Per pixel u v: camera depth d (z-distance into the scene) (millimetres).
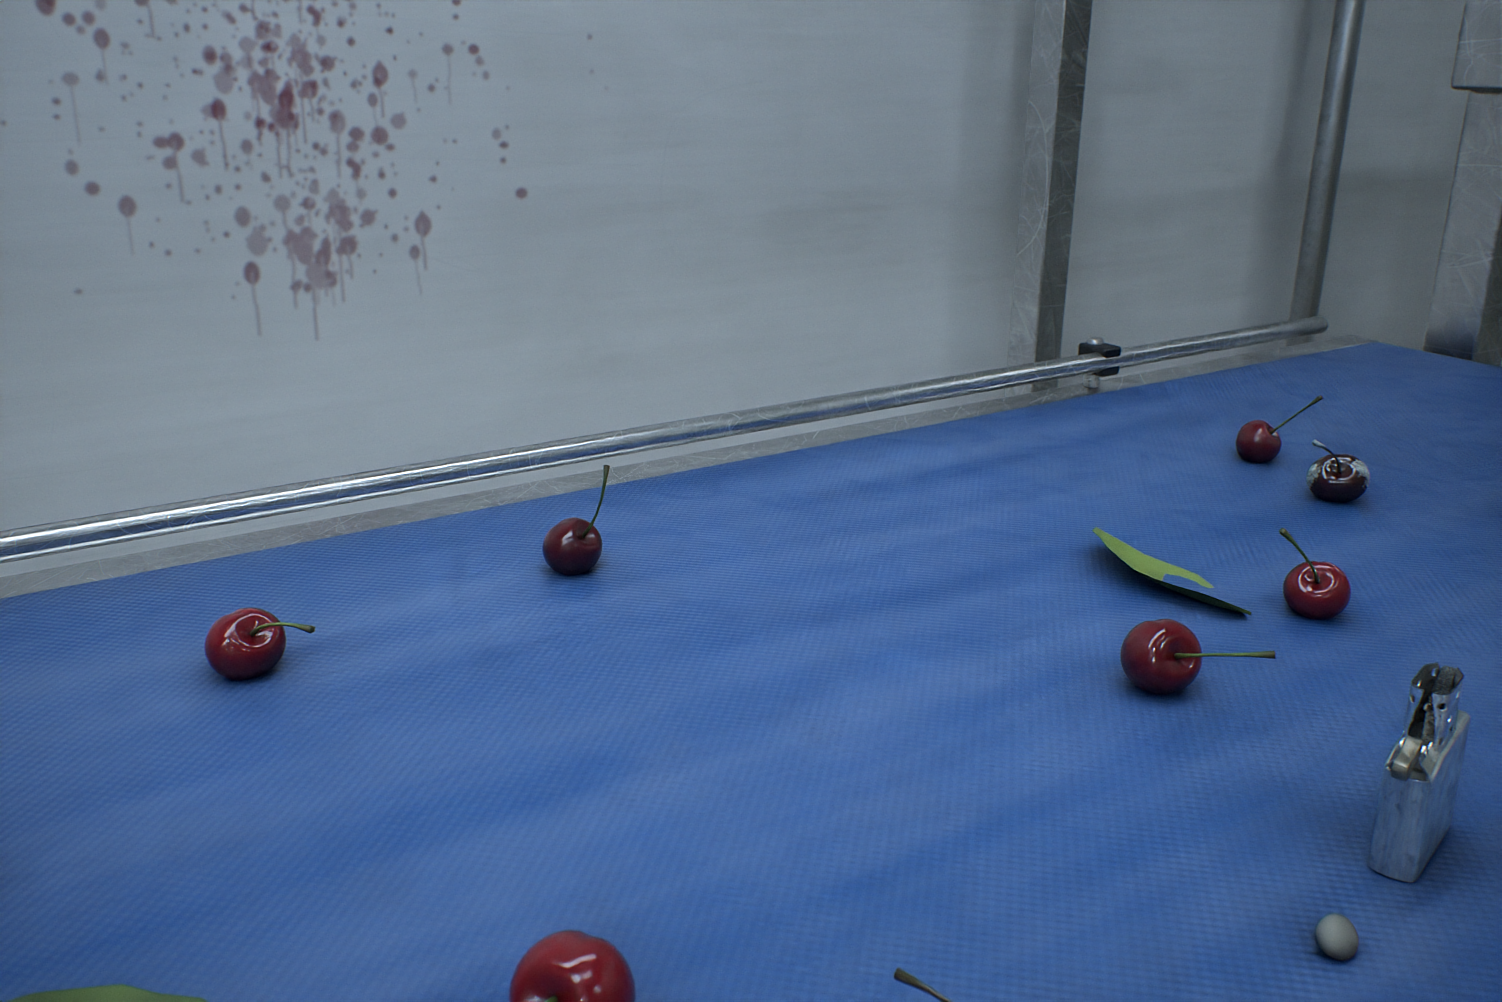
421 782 380
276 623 426
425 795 374
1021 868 346
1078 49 1002
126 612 486
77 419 769
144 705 420
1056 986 303
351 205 822
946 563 544
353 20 793
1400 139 1418
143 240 762
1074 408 775
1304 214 1361
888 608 501
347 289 835
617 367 959
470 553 546
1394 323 1508
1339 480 617
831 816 367
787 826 362
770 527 581
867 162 1034
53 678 437
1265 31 1251
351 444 864
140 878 336
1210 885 340
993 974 307
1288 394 814
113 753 393
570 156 894
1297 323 924
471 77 842
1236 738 412
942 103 1059
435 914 324
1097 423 746
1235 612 503
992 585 523
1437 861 352
